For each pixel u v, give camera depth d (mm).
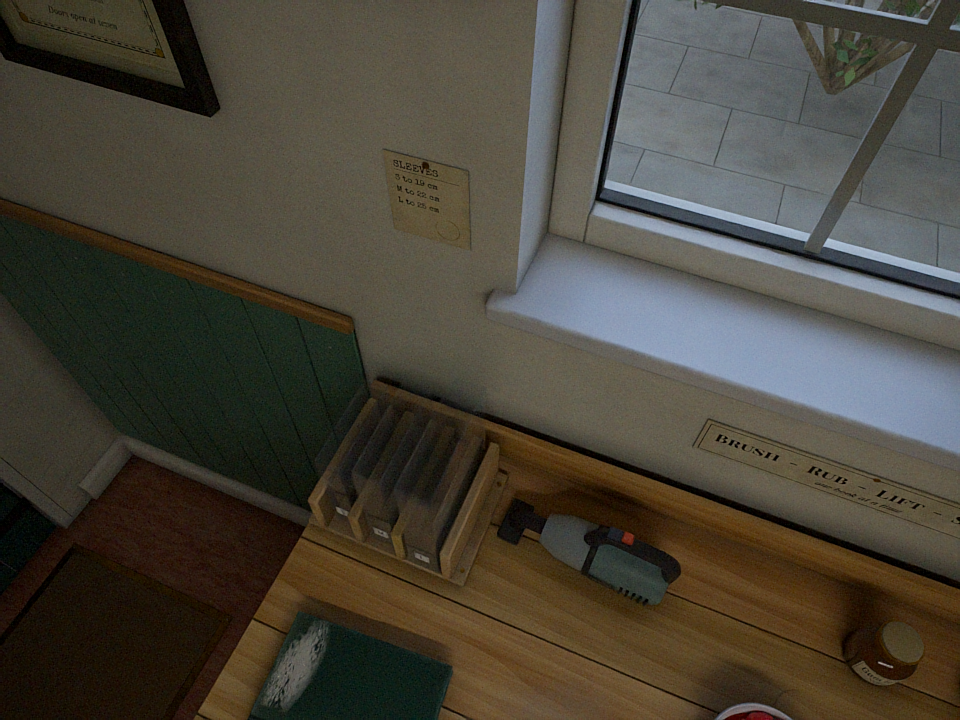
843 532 953
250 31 681
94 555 1905
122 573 1877
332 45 656
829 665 917
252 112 769
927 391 756
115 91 833
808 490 909
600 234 861
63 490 1893
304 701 859
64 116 914
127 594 1844
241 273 1049
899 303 768
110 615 1811
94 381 1708
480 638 933
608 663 916
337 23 634
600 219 843
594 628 942
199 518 1976
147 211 1016
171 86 770
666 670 912
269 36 677
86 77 801
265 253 980
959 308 761
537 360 922
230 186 890
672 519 1036
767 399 757
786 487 924
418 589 971
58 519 1911
